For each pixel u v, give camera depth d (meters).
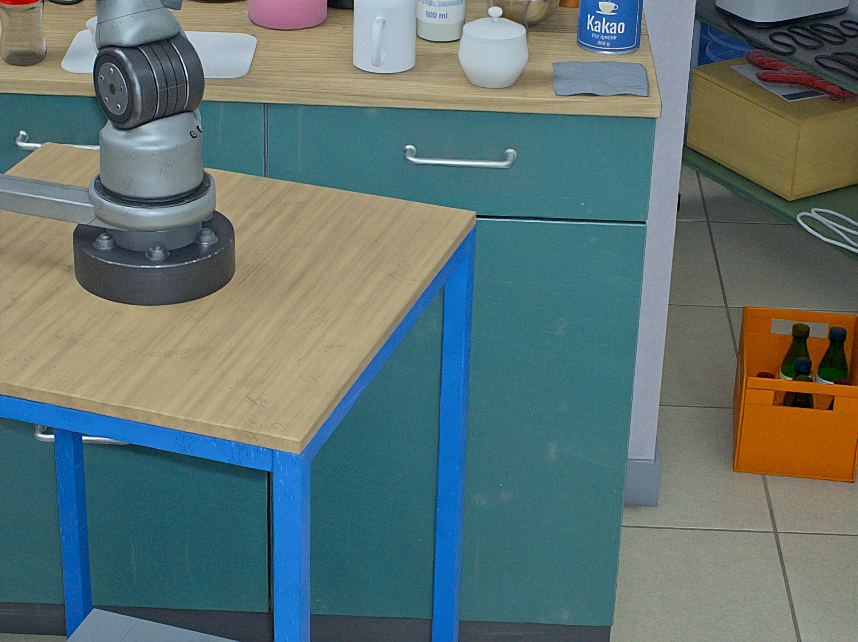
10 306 2.112
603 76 2.642
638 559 3.272
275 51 2.693
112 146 2.089
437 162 2.590
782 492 3.464
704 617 3.137
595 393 2.777
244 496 2.866
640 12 2.715
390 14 2.594
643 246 2.675
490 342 2.746
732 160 4.260
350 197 2.382
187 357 2.027
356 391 2.038
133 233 2.125
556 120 2.599
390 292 2.167
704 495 3.448
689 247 4.316
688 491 3.458
